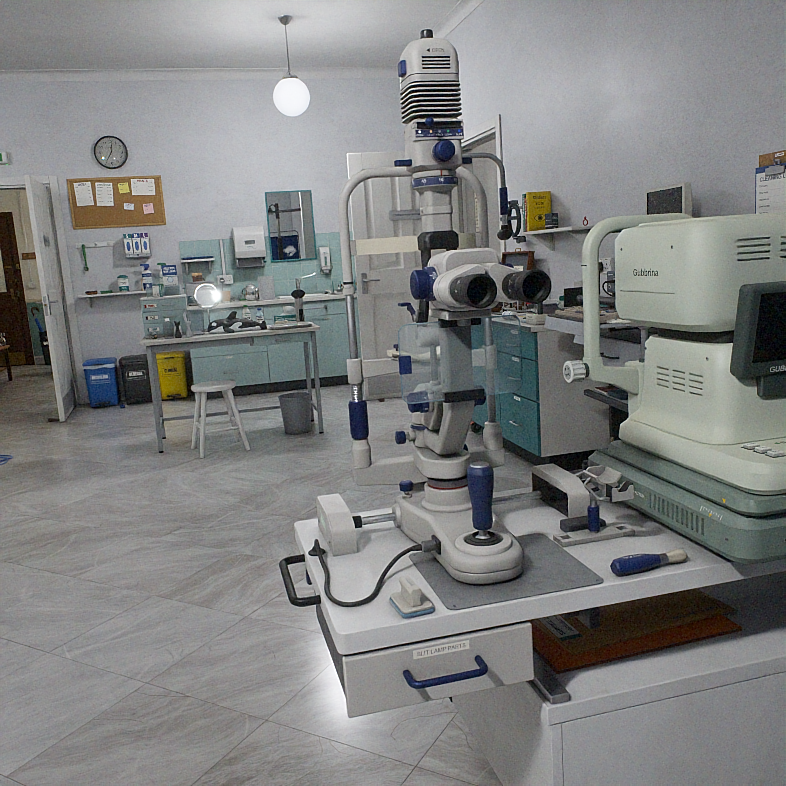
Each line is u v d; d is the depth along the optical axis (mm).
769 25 2904
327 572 1035
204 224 7408
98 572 3146
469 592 955
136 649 2479
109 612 2765
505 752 1163
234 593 2854
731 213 3219
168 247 7358
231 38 6248
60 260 7124
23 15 5377
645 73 3699
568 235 4628
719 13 3160
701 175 3379
